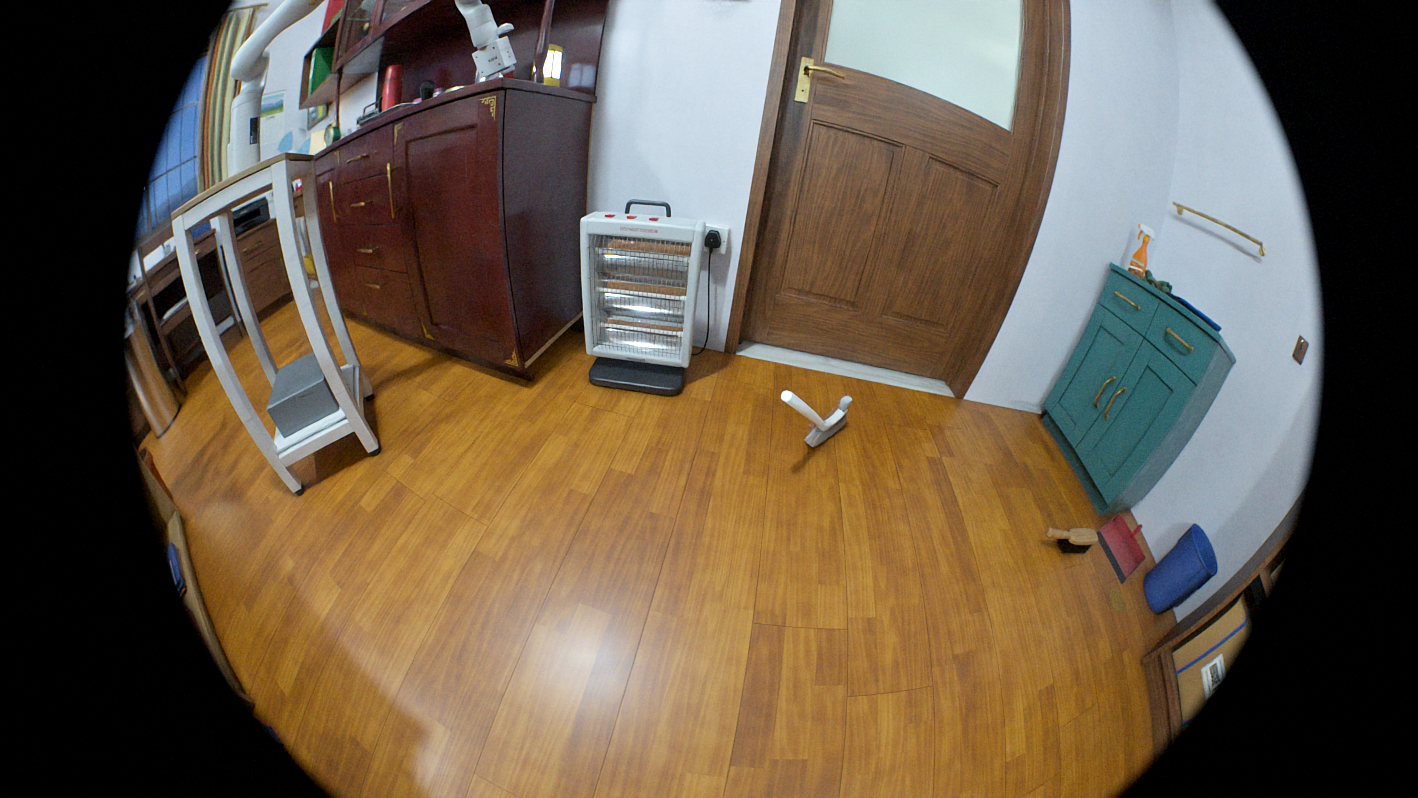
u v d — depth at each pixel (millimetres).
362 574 324
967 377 1158
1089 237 762
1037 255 867
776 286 1229
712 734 302
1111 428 680
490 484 640
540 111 651
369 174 611
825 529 692
